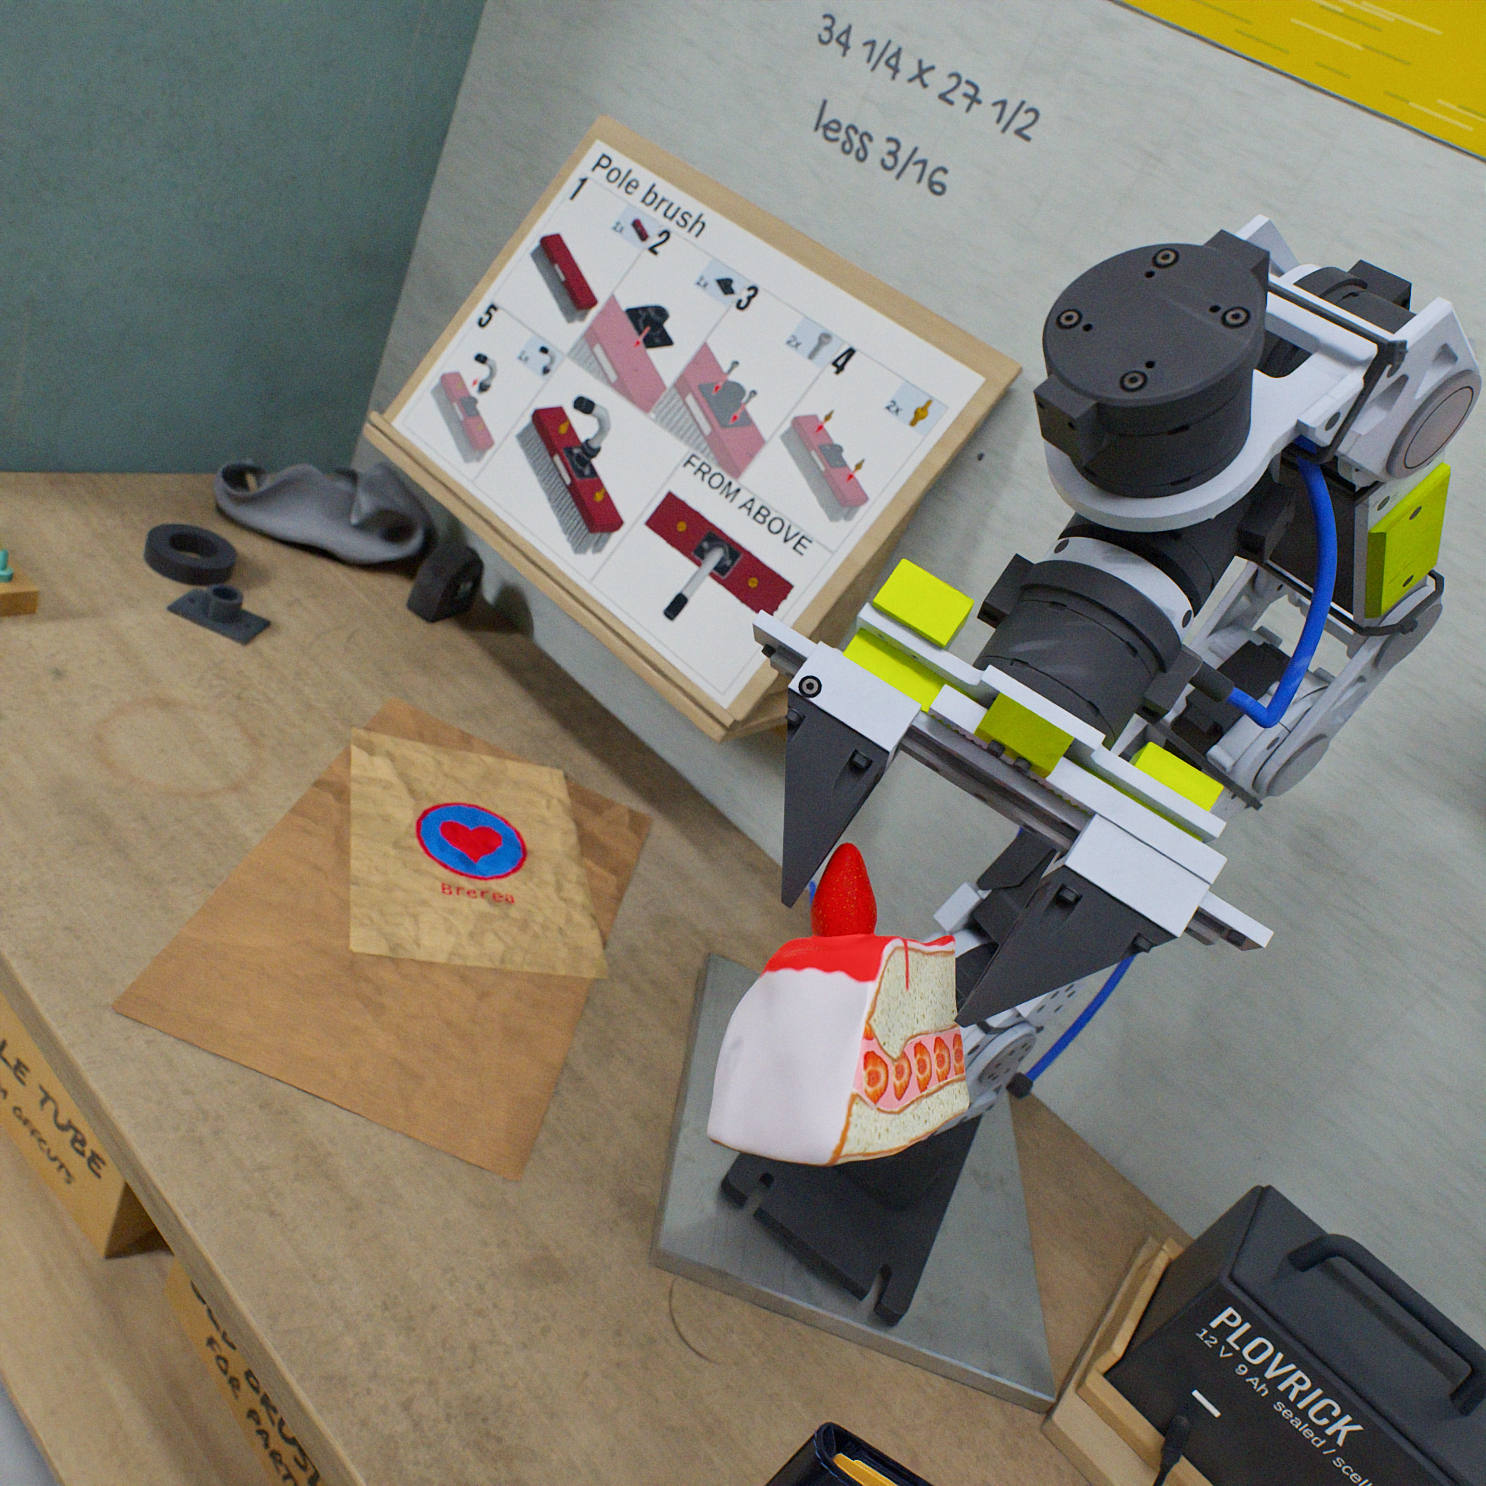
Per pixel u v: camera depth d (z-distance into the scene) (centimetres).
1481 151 64.2
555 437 92.5
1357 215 68.4
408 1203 59.9
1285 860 77.0
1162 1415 65.5
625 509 89.0
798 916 95.8
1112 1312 73.0
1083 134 76.6
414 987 71.6
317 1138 60.7
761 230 88.7
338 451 125.2
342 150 103.8
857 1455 39.1
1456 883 71.4
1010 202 80.1
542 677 109.3
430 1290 56.7
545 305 95.0
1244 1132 81.9
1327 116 68.4
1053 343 34.0
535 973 77.2
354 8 96.7
